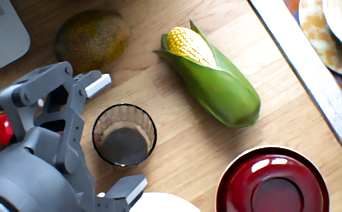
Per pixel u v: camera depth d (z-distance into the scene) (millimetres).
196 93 753
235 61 802
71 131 420
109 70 792
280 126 789
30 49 792
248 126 787
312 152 784
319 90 797
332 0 964
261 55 805
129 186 489
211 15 812
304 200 678
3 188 347
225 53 803
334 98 797
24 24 798
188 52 746
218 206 707
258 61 803
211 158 777
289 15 815
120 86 789
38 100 404
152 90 790
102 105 783
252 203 675
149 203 653
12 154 380
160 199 661
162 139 779
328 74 802
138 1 811
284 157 702
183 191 768
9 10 782
